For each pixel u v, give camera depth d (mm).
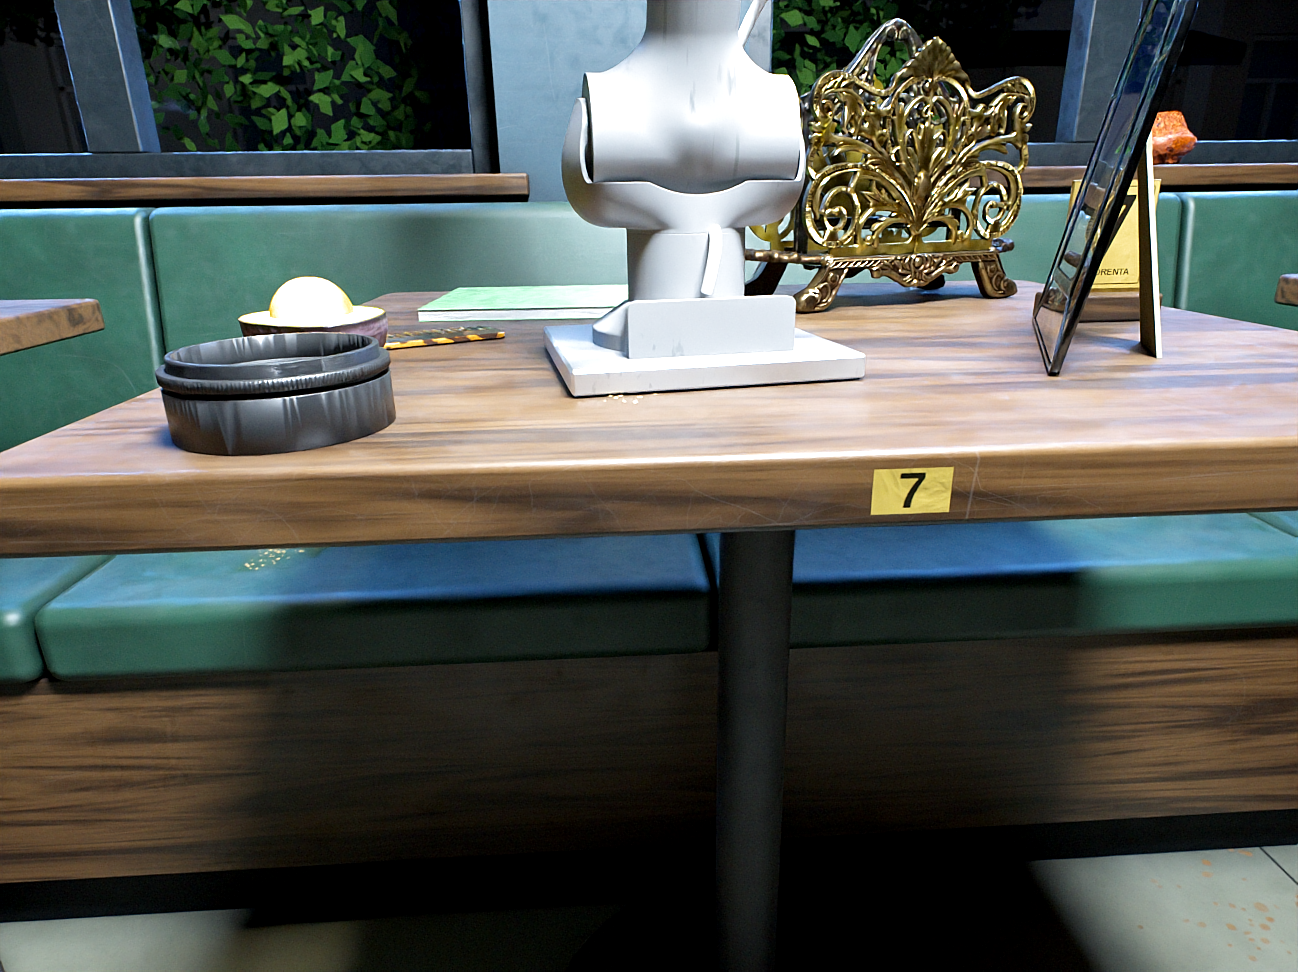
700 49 376
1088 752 961
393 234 1056
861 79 662
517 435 321
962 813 980
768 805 700
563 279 1078
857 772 949
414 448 306
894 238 778
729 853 723
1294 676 942
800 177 416
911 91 685
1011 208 710
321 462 291
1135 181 567
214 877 991
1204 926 967
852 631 861
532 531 297
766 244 1086
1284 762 985
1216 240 1122
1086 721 945
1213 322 577
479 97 1232
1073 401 362
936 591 852
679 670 887
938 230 1097
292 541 292
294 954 948
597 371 377
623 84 388
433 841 944
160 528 287
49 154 1223
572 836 955
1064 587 860
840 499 300
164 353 1077
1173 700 943
